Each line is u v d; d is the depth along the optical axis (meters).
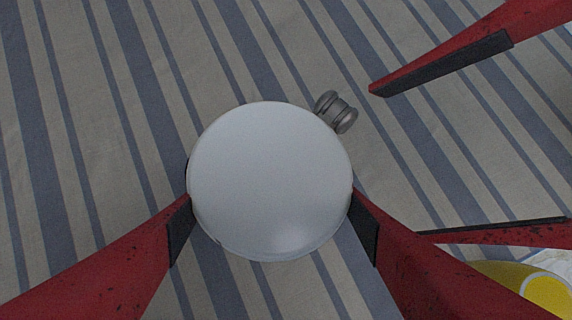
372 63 0.503
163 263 0.122
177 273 0.389
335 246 0.405
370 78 0.493
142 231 0.116
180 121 0.460
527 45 0.522
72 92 0.472
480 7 0.548
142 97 0.472
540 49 0.520
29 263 0.389
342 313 0.378
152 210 0.415
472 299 0.078
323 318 0.376
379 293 0.387
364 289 0.388
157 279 0.116
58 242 0.398
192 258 0.396
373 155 0.449
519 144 0.460
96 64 0.490
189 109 0.467
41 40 0.503
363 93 0.483
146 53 0.499
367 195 0.429
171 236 0.128
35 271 0.386
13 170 0.429
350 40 0.517
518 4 0.115
